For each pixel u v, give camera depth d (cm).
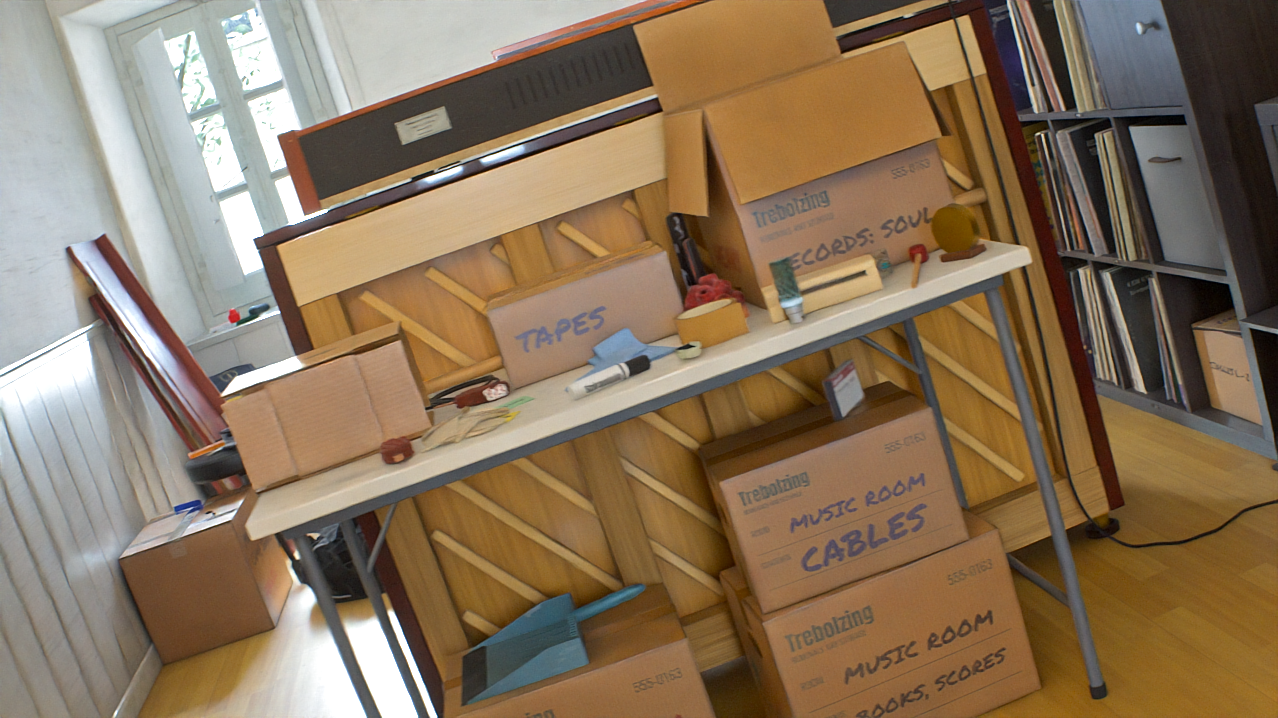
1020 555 298.2
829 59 260.6
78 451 419.8
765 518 228.4
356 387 219.2
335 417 219.3
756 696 275.1
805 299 217.2
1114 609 257.9
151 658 415.0
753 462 231.0
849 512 229.6
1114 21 301.9
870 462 228.7
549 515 277.3
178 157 611.3
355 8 582.8
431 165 258.0
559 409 208.7
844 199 230.2
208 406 529.4
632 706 233.2
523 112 259.0
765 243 228.9
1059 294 280.2
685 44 256.8
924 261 227.1
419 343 269.5
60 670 339.7
